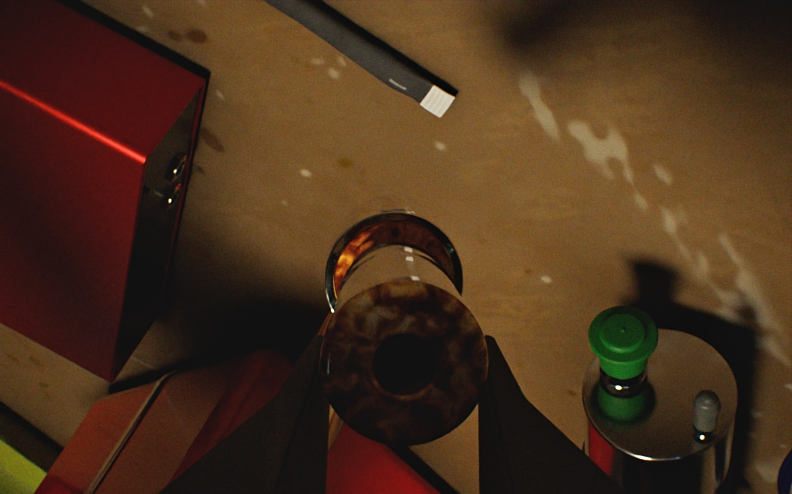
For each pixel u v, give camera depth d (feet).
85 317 1.985
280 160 1.800
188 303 2.160
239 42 1.666
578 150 1.560
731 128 1.444
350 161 1.742
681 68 1.413
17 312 2.062
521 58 1.495
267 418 0.838
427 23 1.515
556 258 1.713
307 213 1.860
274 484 0.767
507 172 1.636
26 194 1.807
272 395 2.062
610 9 1.396
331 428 1.805
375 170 1.735
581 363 1.849
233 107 1.761
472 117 1.593
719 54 1.380
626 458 1.576
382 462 2.153
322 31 1.555
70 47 1.690
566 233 1.671
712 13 1.348
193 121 1.779
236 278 2.050
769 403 1.746
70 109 1.649
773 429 1.781
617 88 1.469
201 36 1.687
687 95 1.436
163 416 2.155
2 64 1.657
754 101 1.405
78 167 1.709
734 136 1.450
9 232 1.898
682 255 1.615
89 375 2.488
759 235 1.540
